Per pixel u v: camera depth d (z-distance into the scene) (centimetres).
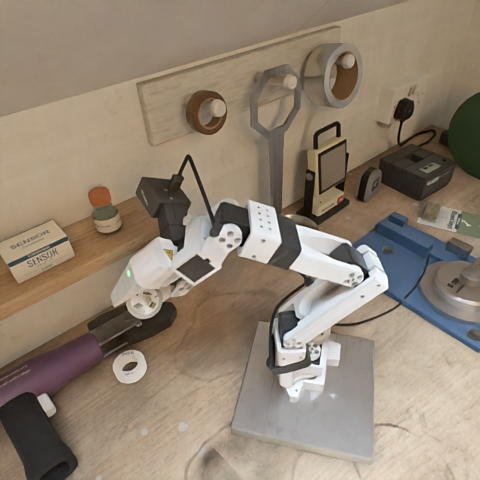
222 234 35.2
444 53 105.8
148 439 53.4
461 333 62.4
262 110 72.9
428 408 54.9
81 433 54.4
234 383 59.0
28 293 48.6
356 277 39.7
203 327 67.0
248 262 78.6
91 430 54.6
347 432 51.1
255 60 64.1
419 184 88.9
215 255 36.1
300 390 54.4
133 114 56.9
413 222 85.7
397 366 59.9
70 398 58.4
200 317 68.7
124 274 40.1
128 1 36.7
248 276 75.7
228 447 52.1
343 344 61.1
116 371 59.6
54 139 51.5
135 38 43.9
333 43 68.5
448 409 54.6
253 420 52.8
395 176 93.3
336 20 73.5
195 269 36.9
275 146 69.9
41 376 54.9
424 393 56.5
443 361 60.2
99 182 58.7
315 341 53.0
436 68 106.9
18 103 45.3
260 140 76.4
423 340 63.2
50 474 49.2
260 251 36.7
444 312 64.5
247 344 64.1
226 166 73.9
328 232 84.5
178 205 40.8
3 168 49.3
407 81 95.8
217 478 49.4
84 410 56.9
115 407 57.0
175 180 40.7
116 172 59.7
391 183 95.2
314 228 82.3
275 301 70.7
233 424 52.5
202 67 58.6
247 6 49.8
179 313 69.6
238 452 51.6
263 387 56.3
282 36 67.4
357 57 69.9
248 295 72.0
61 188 55.3
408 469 49.2
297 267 38.6
